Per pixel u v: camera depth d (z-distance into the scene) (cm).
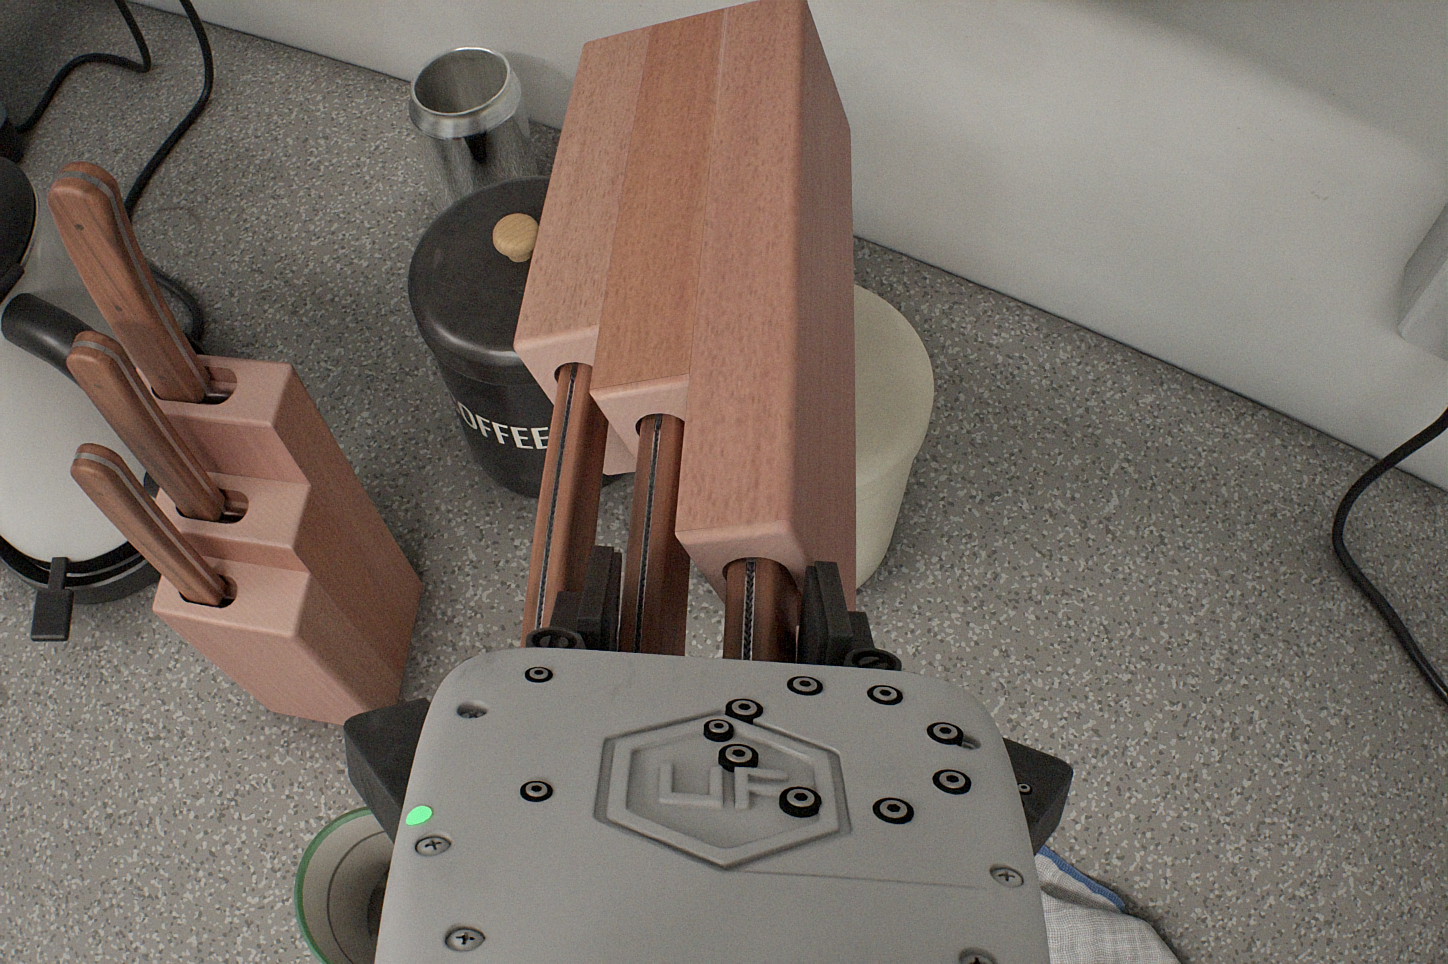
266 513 43.9
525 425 55.6
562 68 70.4
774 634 27.5
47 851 52.6
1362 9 42.3
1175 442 65.0
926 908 15.3
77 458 34.4
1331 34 44.2
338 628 48.7
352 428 64.9
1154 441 65.0
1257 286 59.1
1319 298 57.4
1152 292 63.7
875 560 59.1
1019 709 57.8
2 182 45.7
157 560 40.8
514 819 16.4
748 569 28.6
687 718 19.3
